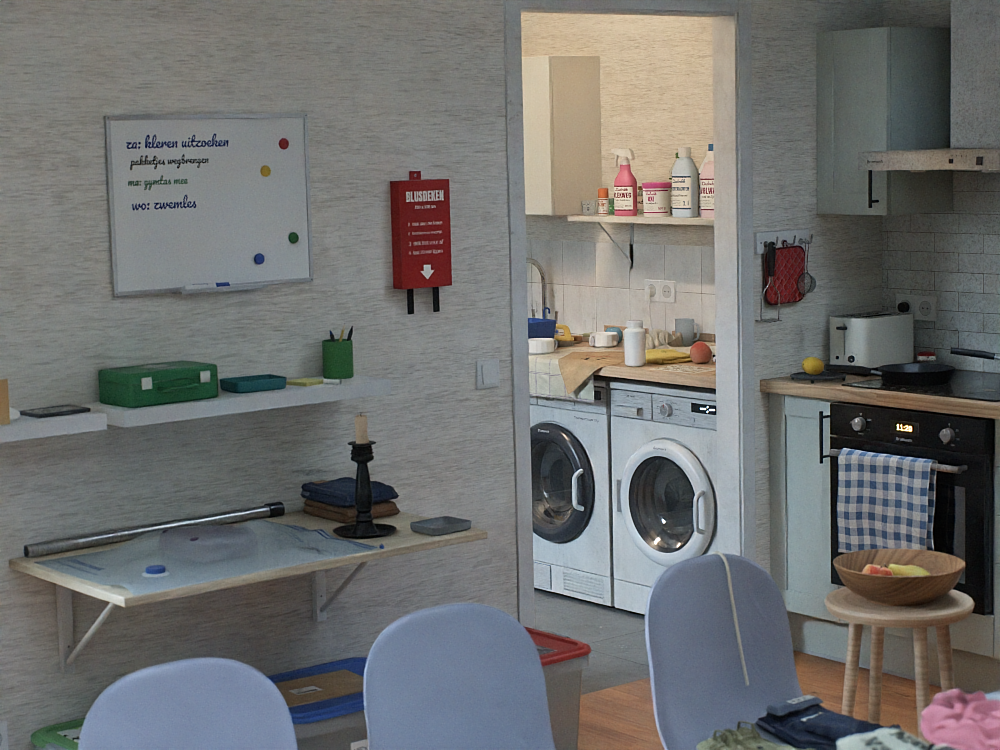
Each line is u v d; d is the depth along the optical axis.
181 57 5.035
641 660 6.543
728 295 6.418
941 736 3.102
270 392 5.052
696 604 4.194
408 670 3.758
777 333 6.523
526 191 7.852
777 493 6.527
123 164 4.944
